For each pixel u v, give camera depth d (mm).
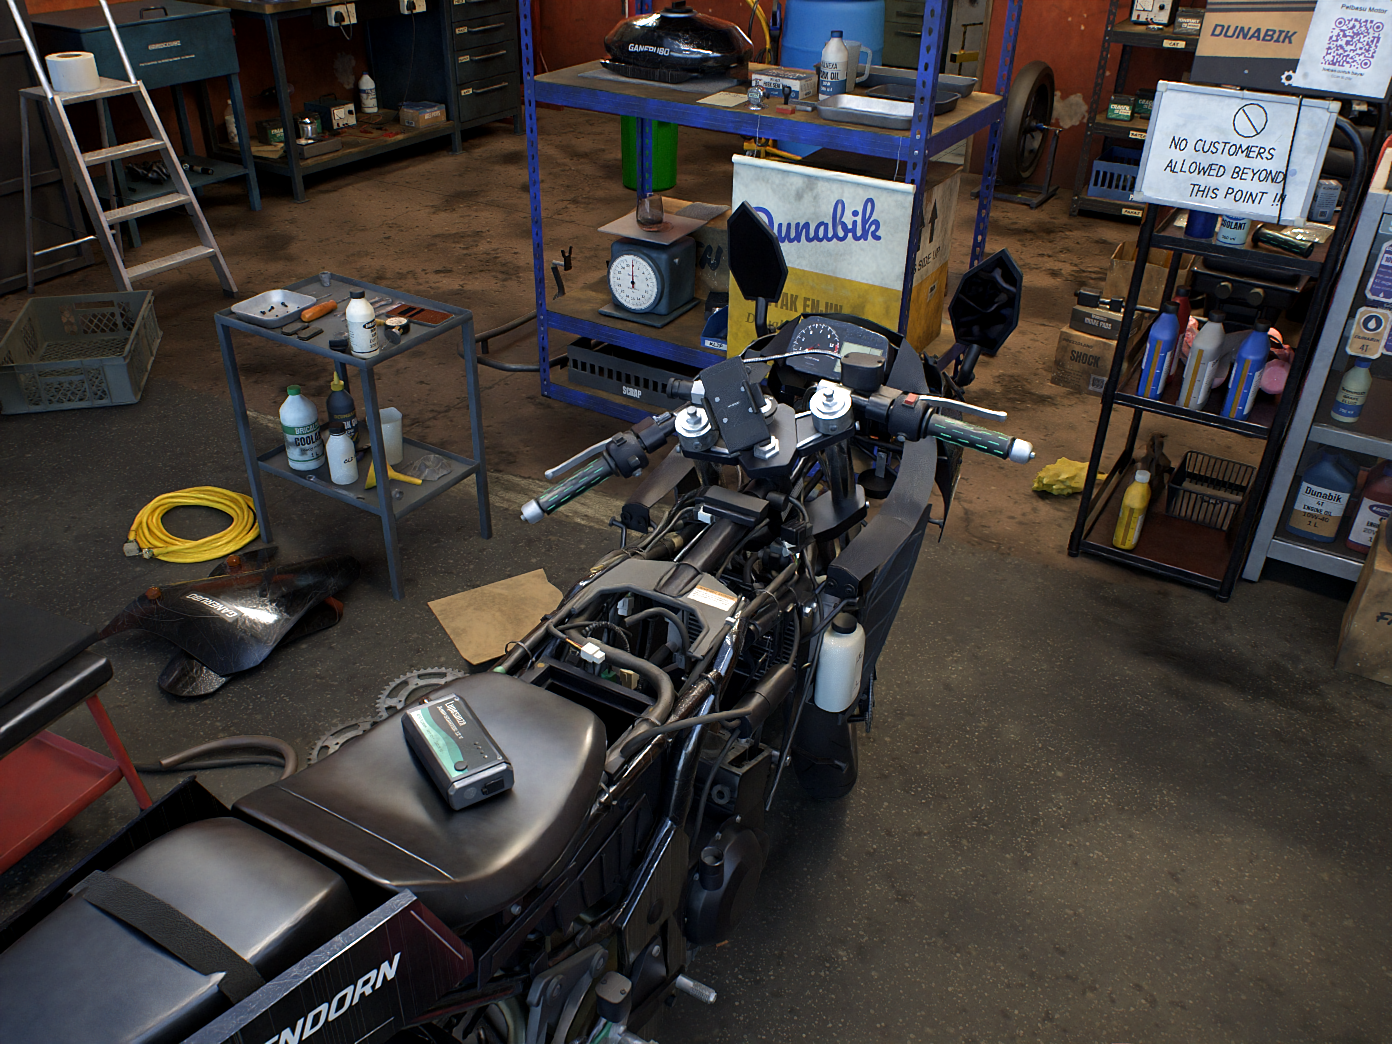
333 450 2805
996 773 2347
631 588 1530
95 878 919
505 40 6469
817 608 1640
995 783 2323
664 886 1427
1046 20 5718
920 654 2674
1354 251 2487
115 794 2257
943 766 2362
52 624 2049
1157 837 2207
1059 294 4699
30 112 4410
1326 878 2128
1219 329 2666
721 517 1635
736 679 2359
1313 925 2037
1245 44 2297
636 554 1643
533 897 1189
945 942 1994
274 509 3173
